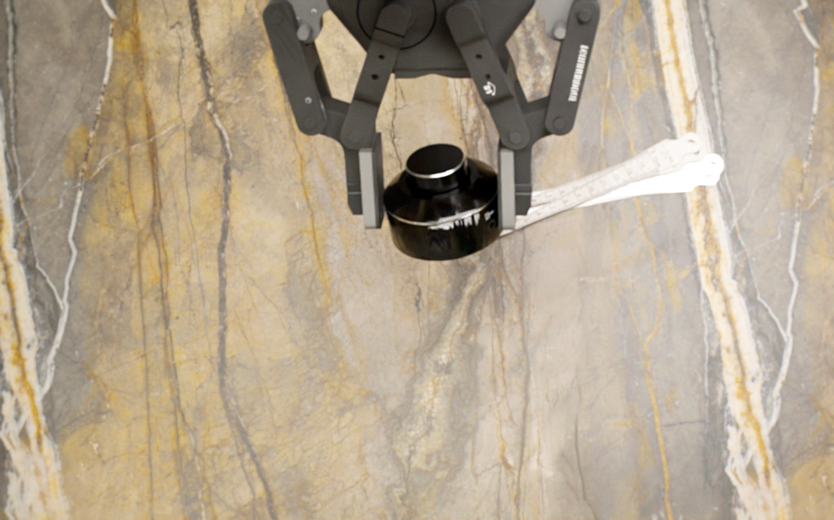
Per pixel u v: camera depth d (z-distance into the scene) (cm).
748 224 97.3
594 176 97.5
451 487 95.6
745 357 96.3
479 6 67.0
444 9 67.1
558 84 68.1
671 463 95.5
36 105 99.1
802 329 96.4
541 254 97.3
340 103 71.0
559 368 96.4
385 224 97.7
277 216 97.9
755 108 98.2
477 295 97.0
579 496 95.4
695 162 97.6
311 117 69.8
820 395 95.9
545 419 96.0
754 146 97.9
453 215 70.3
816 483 95.2
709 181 97.5
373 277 97.3
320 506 95.6
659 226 97.4
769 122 98.1
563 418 96.0
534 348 96.6
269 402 96.4
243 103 98.8
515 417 96.1
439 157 71.5
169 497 95.8
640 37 98.9
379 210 71.8
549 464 95.7
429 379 96.4
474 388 96.3
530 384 96.3
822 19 98.9
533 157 98.1
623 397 96.1
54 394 96.7
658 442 95.7
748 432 95.7
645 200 97.6
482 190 71.1
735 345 96.4
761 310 96.6
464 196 70.7
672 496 95.3
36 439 96.4
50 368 96.9
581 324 96.7
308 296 97.2
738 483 95.3
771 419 95.8
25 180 98.5
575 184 97.4
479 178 71.4
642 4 99.2
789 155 97.8
